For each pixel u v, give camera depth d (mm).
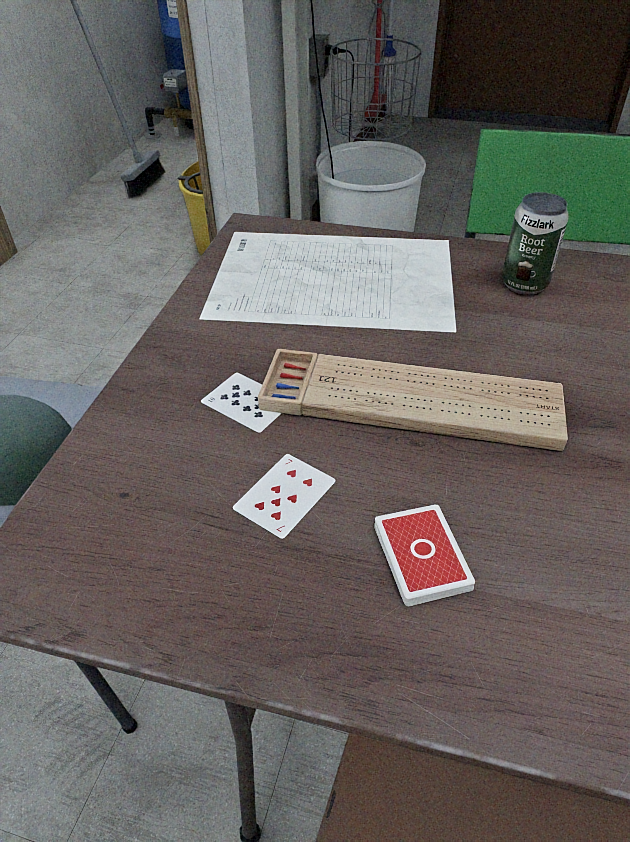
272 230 1019
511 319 837
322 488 636
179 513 617
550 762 454
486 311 851
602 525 600
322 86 2315
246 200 1907
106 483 646
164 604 547
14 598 554
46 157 2616
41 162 2593
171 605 547
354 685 495
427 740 466
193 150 3137
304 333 822
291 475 649
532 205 810
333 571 568
